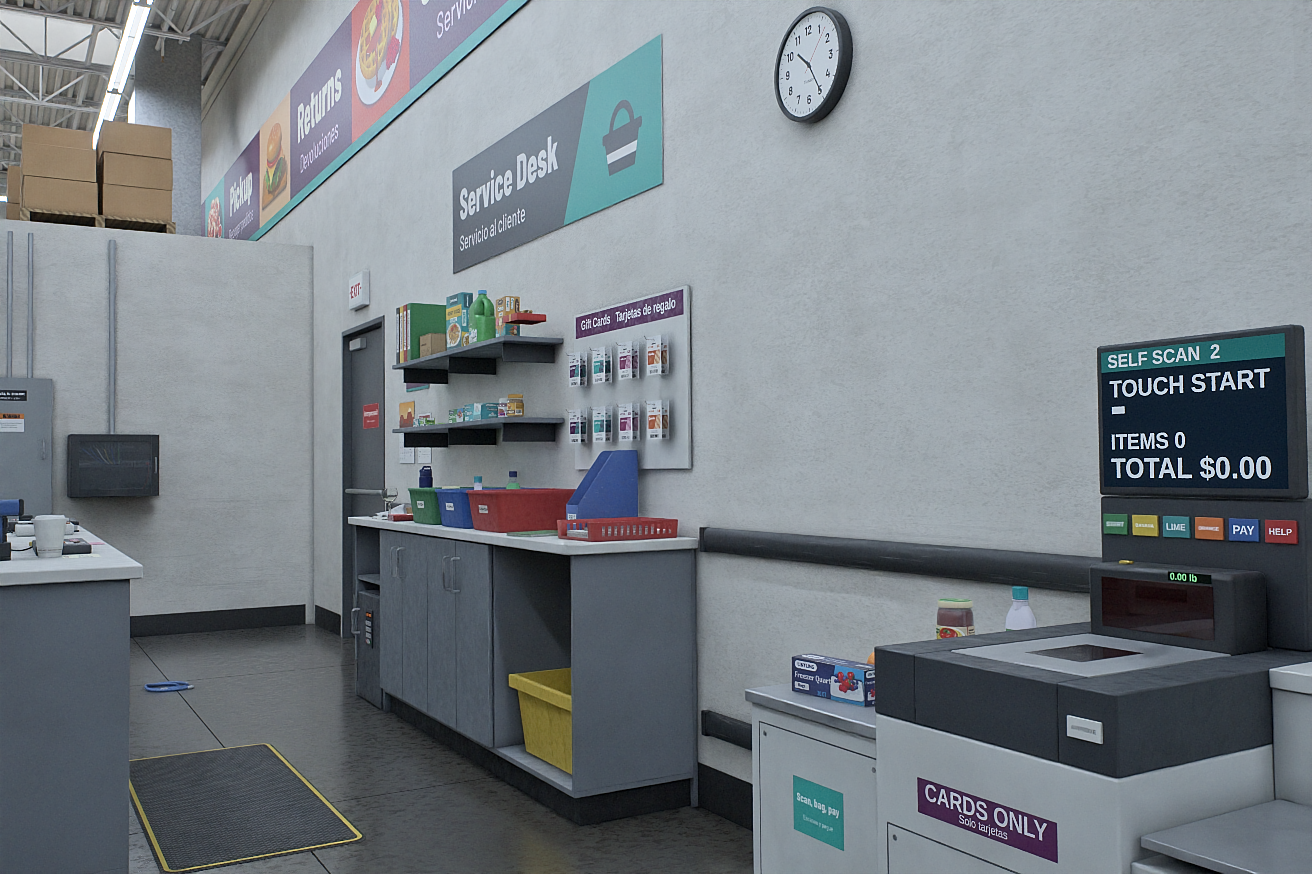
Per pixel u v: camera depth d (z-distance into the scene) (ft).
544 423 16.057
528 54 17.084
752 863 10.962
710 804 12.616
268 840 11.674
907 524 9.935
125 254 26.411
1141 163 7.926
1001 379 9.017
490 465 18.293
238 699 19.044
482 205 18.600
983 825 6.001
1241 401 6.687
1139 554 7.316
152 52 36.241
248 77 36.098
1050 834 5.621
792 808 7.653
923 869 6.388
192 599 26.926
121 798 9.844
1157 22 7.824
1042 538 8.655
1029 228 8.782
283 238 31.563
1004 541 8.980
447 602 15.259
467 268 19.238
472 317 17.155
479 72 18.814
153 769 14.495
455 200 19.695
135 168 27.271
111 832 9.797
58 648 9.634
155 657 23.416
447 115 20.138
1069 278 8.452
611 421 14.393
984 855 5.996
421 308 19.103
